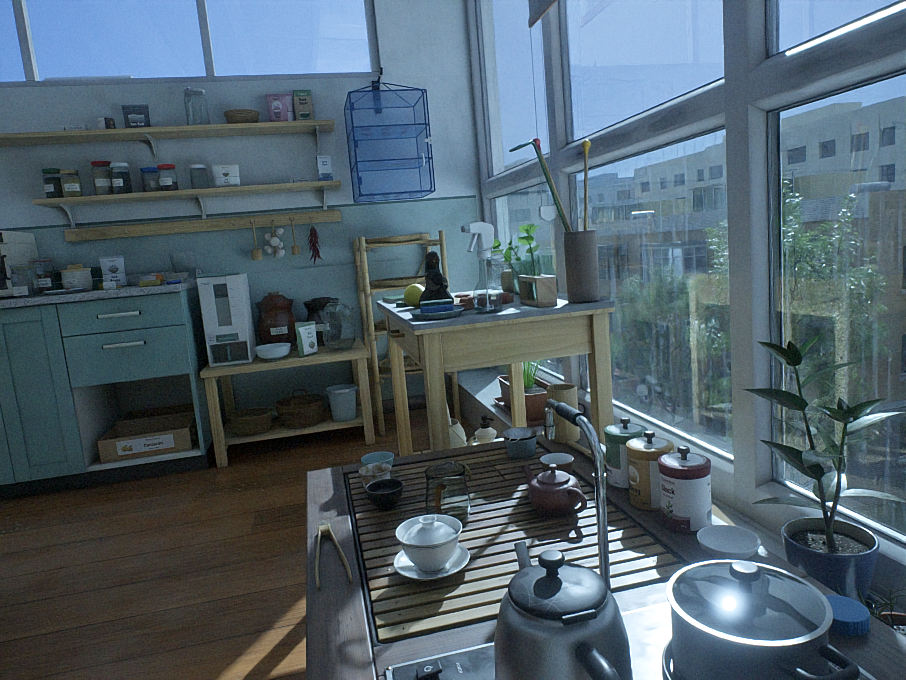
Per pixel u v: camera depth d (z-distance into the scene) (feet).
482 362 4.829
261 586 5.935
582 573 1.838
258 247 10.952
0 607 5.973
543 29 8.069
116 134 9.726
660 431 6.513
